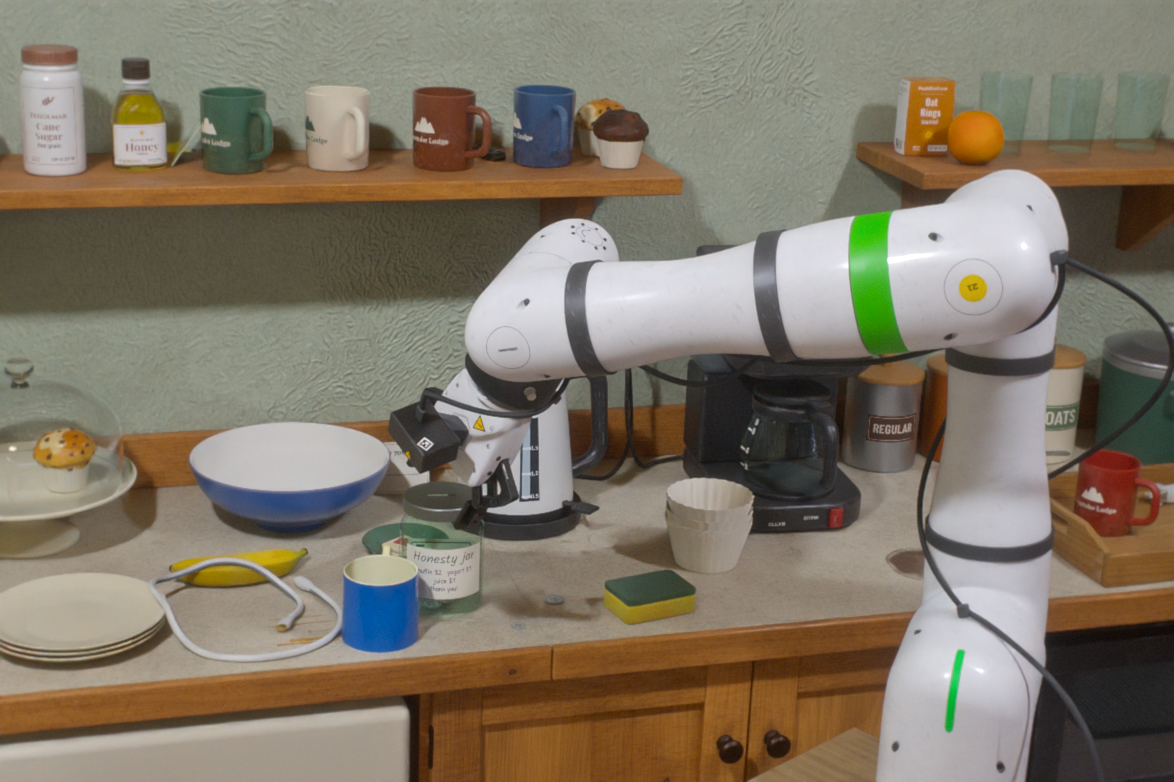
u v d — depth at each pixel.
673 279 1.635
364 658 2.031
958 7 2.622
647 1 2.490
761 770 2.235
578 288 1.657
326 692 2.009
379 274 2.503
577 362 1.670
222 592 2.180
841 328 1.567
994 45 2.656
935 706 1.629
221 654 2.008
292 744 2.014
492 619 2.139
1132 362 2.661
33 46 2.183
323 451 2.487
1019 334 1.715
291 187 2.209
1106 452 2.475
